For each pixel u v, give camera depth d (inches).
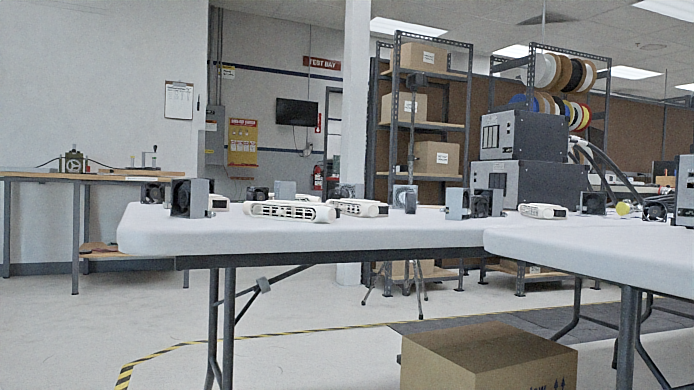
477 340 59.99
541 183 64.93
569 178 67.10
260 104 255.11
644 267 24.64
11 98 138.14
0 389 68.50
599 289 151.50
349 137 139.52
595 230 39.02
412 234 36.46
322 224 35.51
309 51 264.52
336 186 450.21
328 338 95.69
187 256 31.12
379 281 152.00
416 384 57.97
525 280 138.94
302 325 103.53
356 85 139.66
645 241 31.91
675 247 29.08
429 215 49.78
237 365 80.34
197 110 158.58
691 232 40.54
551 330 104.73
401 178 132.08
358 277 142.95
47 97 141.81
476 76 160.06
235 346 89.27
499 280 160.71
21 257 141.01
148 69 152.88
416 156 140.97
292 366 80.78
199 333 95.83
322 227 33.61
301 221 36.72
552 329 105.89
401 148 149.60
